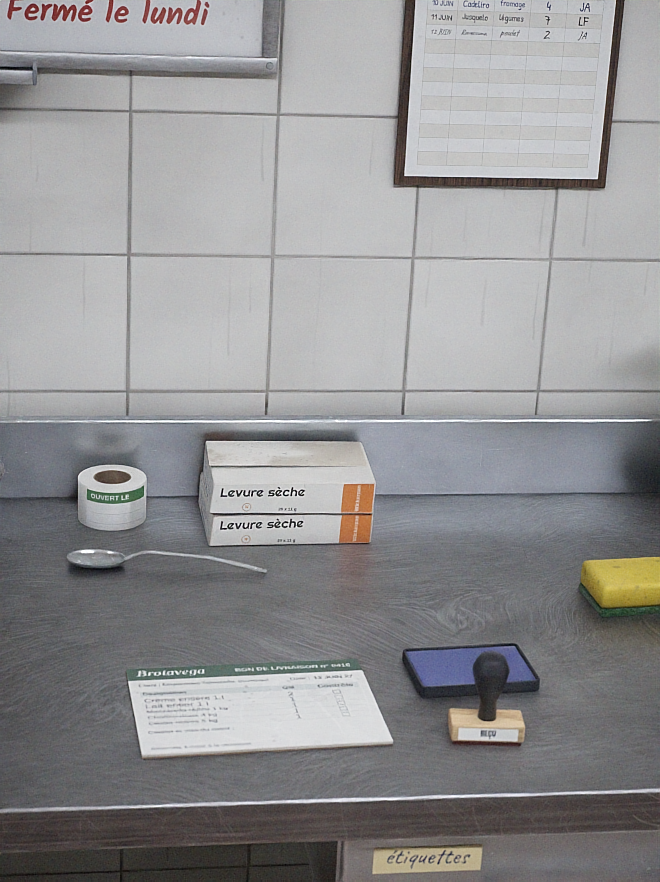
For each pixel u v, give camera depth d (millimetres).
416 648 1730
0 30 1883
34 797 1485
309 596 1848
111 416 2032
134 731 1588
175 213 1980
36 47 1894
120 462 2040
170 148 1955
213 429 2041
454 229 2028
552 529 2032
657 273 2078
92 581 1856
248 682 1669
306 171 1983
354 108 1966
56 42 1895
